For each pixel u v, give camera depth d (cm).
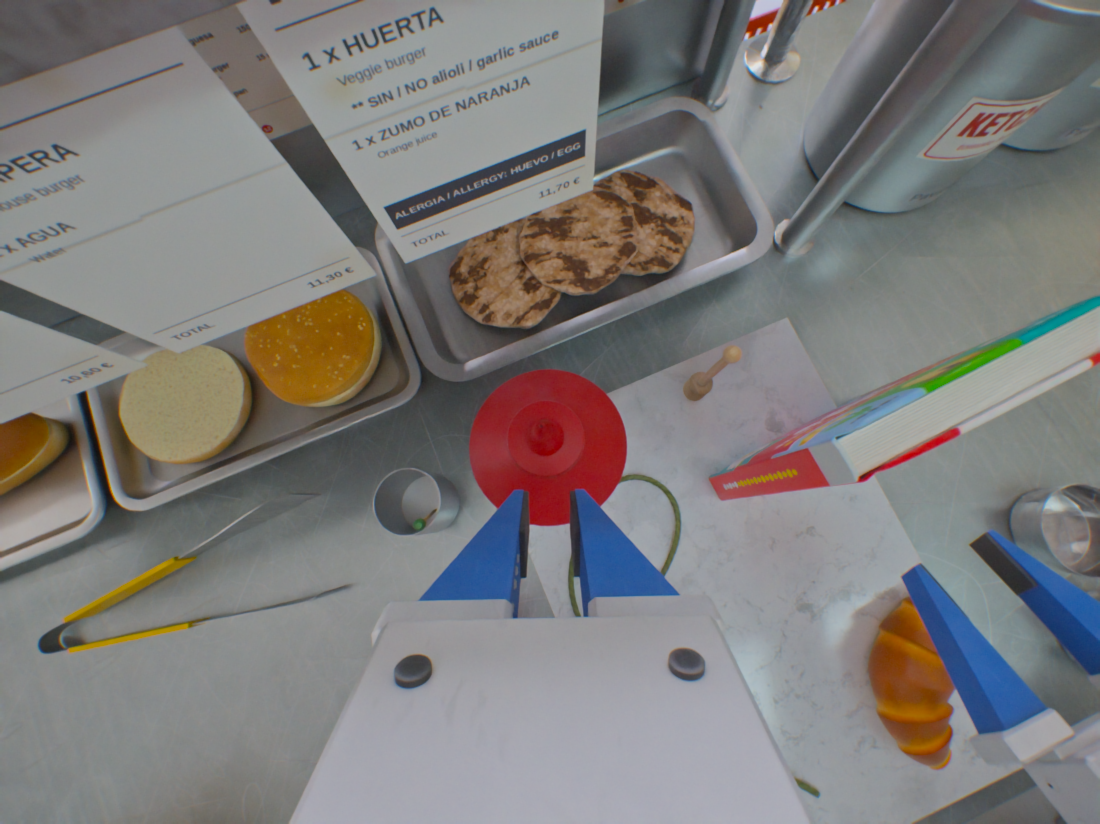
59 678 40.9
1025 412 44.0
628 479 42.6
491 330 46.0
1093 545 41.2
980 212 47.7
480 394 45.0
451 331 46.0
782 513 42.4
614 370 45.2
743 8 40.7
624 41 43.2
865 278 46.6
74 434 44.4
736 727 7.3
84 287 14.5
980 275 46.5
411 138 14.3
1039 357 24.0
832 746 39.0
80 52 7.8
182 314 17.2
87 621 41.7
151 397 42.9
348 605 41.7
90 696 40.6
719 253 47.2
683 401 44.3
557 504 23.8
